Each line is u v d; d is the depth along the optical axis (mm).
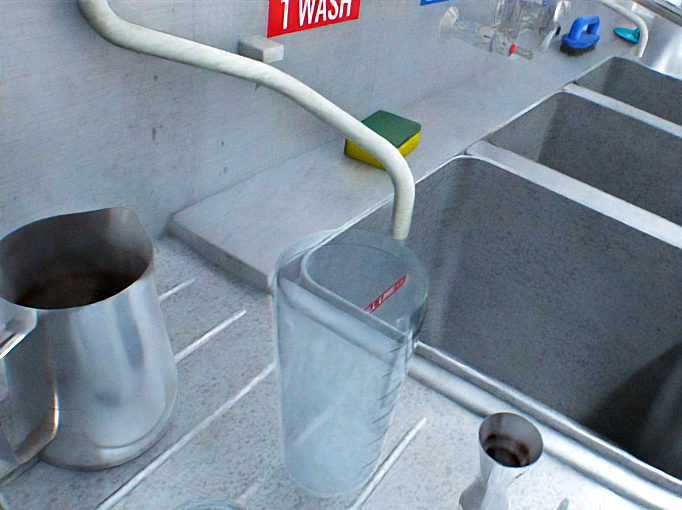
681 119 1494
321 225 606
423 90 935
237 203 601
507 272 883
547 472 449
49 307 377
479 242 883
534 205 819
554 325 885
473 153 833
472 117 931
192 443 395
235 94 573
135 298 328
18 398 327
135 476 361
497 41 874
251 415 426
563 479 447
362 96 784
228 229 564
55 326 297
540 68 1233
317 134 728
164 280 514
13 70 368
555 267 845
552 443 464
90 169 457
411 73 877
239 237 558
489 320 934
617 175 1189
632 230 772
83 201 463
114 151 472
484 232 872
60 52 394
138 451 370
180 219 558
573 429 471
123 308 321
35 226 341
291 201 628
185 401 421
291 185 653
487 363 973
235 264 539
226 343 475
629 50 1641
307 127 704
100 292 396
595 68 1357
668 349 819
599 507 434
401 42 814
